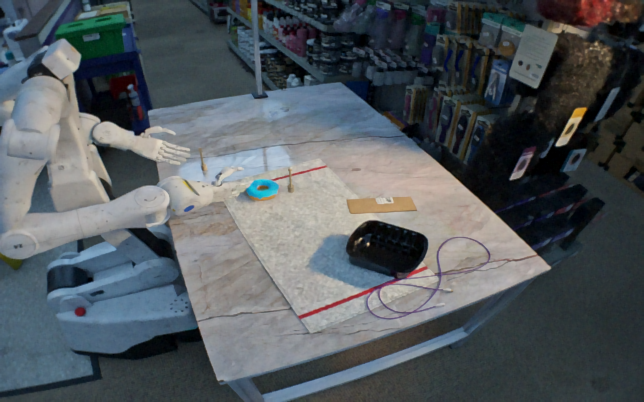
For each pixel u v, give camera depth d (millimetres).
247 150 1392
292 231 1081
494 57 1435
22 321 1522
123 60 2135
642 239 2052
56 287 1218
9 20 2978
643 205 2312
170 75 3702
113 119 2464
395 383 1414
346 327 851
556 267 1894
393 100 2482
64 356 1413
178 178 901
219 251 1019
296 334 833
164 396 1325
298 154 1379
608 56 996
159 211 826
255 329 839
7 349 1393
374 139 1471
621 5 860
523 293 1766
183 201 858
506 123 1267
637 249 1986
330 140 1456
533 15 1321
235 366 763
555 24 1034
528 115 1254
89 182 914
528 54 997
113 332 1253
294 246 1038
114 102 2524
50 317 1561
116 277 1264
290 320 862
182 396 1333
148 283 1329
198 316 858
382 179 1280
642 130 2235
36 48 1740
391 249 1036
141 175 2417
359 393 1379
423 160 1373
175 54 4205
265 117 1583
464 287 942
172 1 6773
